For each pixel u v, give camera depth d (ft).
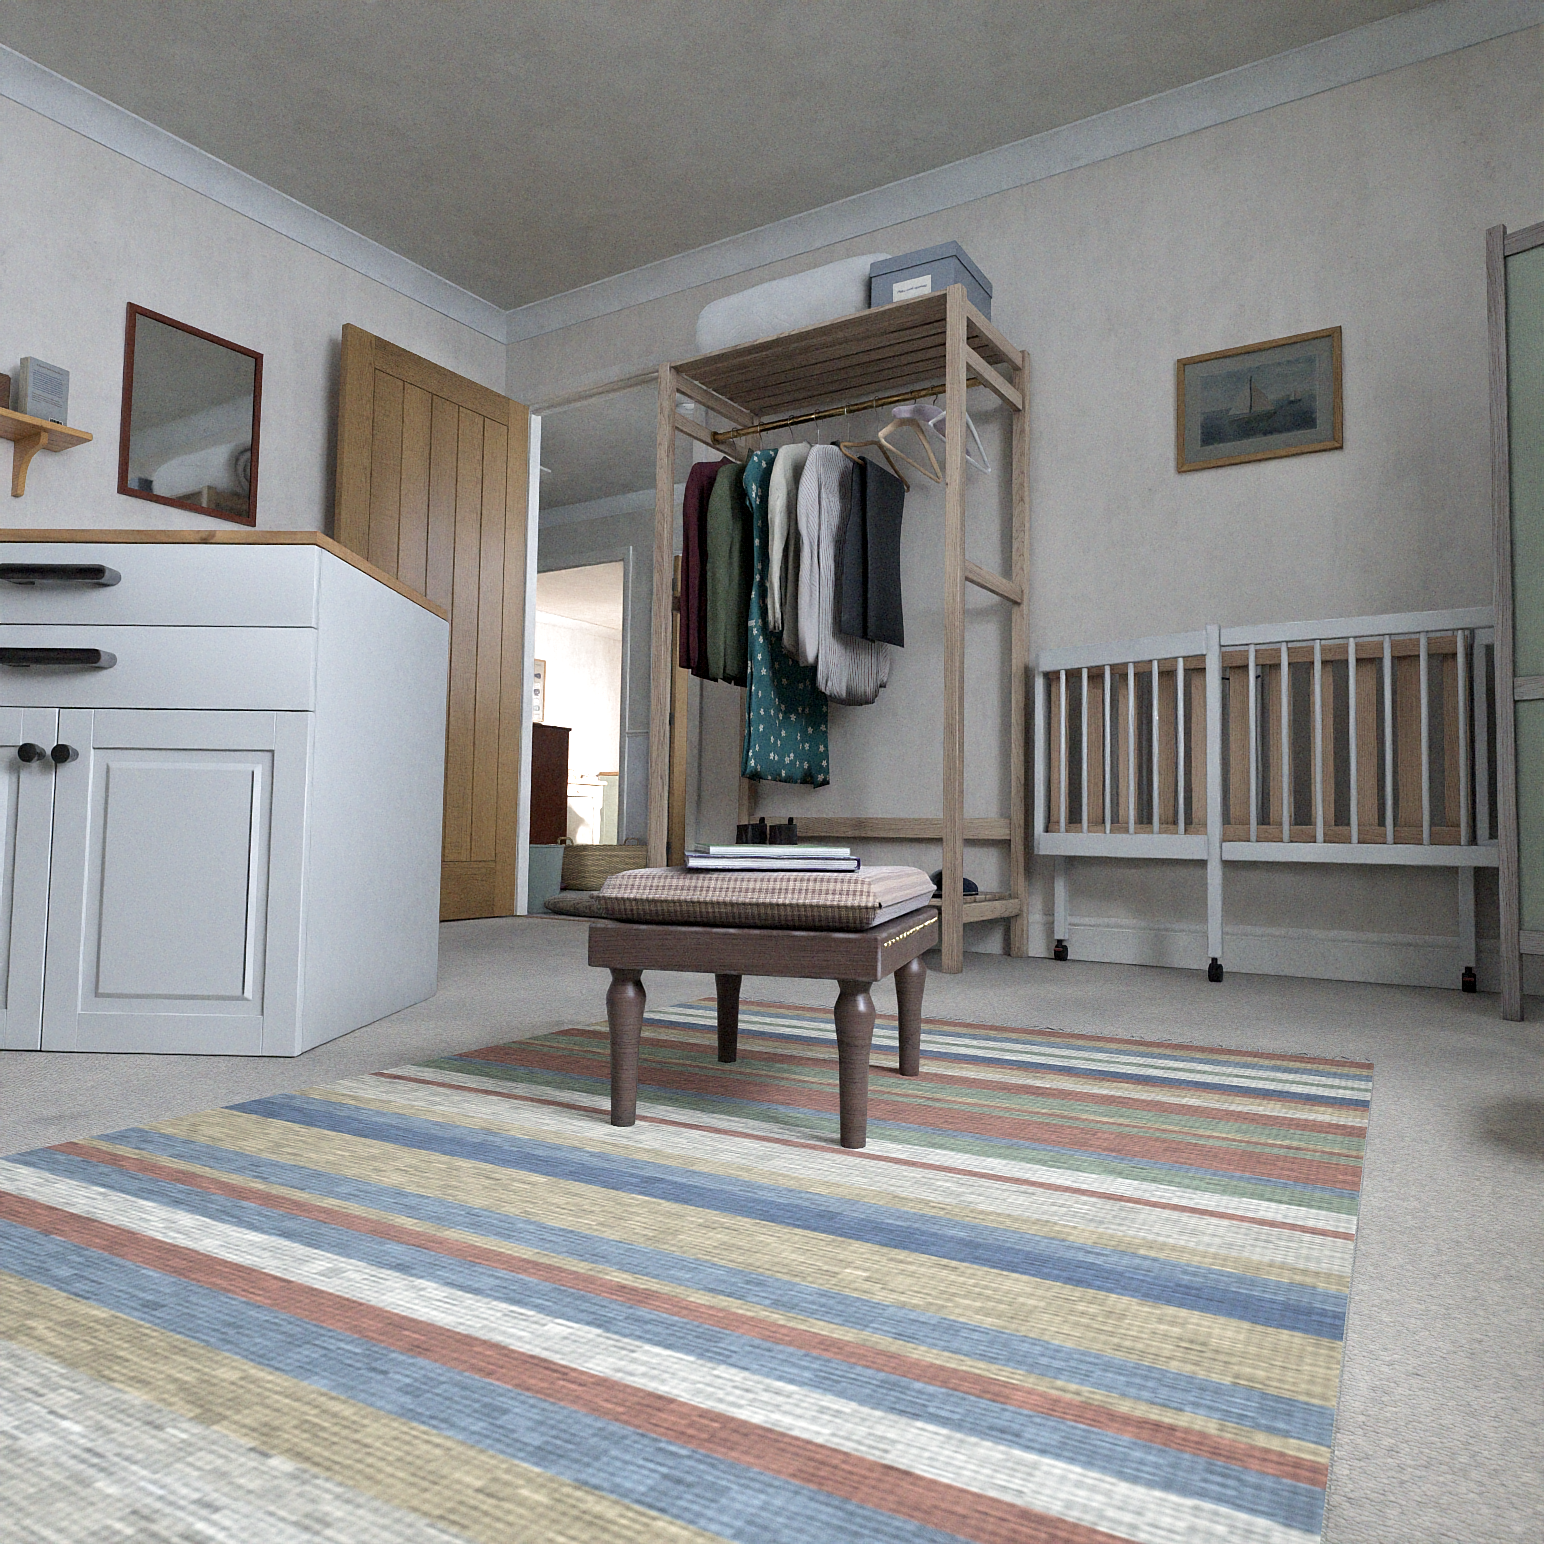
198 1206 3.271
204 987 5.451
